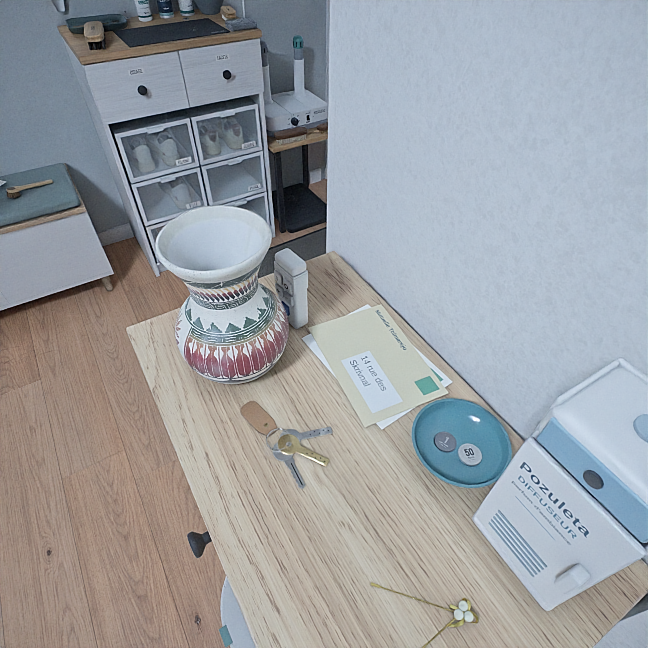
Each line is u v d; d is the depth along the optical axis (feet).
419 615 1.210
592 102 1.005
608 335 1.191
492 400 1.726
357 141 1.852
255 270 1.373
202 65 4.970
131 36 4.773
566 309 1.275
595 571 0.974
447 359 1.885
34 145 5.677
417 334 1.912
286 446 1.527
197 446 1.542
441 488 1.452
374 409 1.639
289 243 7.023
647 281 1.050
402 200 1.740
